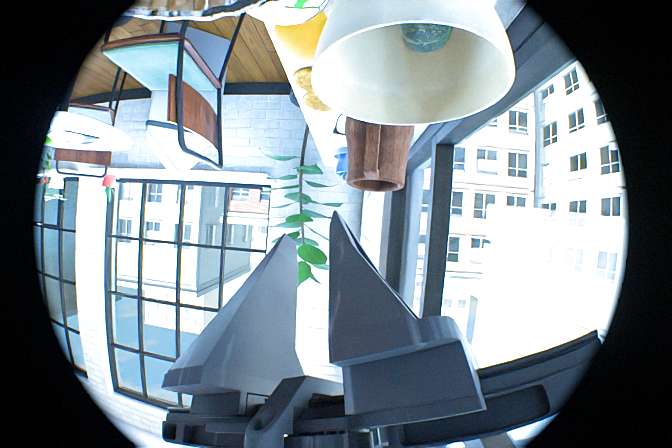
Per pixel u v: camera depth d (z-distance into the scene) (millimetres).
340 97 293
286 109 1934
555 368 52
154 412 2040
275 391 75
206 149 1383
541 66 238
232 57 1602
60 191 2191
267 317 109
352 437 73
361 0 163
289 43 262
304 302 1932
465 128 447
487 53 229
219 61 1379
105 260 2140
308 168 1403
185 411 105
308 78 420
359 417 56
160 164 2009
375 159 394
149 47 802
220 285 2069
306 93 488
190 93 873
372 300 64
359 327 59
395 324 55
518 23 238
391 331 55
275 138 1948
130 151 2029
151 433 2047
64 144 1129
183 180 2077
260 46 1482
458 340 52
